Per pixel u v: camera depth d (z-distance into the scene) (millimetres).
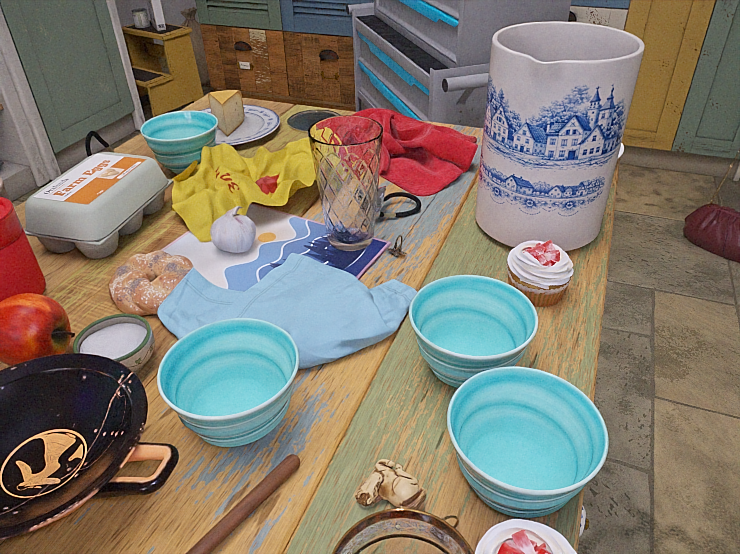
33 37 2303
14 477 420
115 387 454
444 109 1339
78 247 670
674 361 1602
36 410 456
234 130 970
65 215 647
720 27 2126
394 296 605
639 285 1875
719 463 1342
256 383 504
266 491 426
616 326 1720
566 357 545
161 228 739
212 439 441
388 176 839
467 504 427
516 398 447
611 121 588
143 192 719
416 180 825
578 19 2276
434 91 1306
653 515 1245
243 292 623
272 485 430
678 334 1688
